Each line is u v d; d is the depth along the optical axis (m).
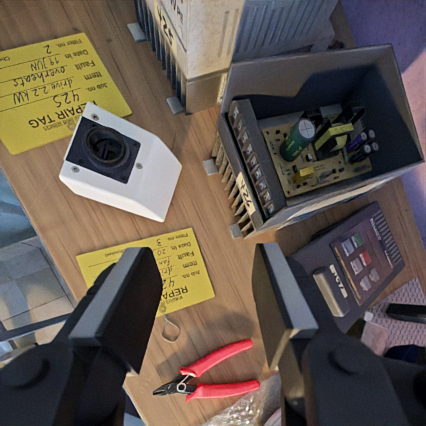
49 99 0.188
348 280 0.230
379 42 0.273
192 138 0.225
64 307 0.870
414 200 0.316
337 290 0.202
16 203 0.563
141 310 0.055
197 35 0.153
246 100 0.163
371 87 0.196
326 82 0.186
